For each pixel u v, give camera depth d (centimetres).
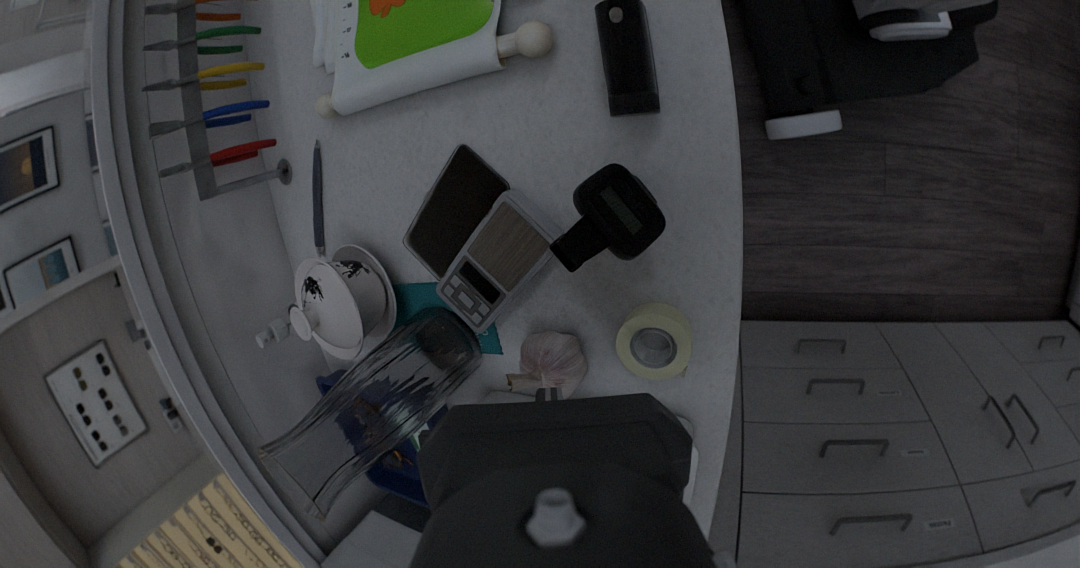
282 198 40.4
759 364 84.8
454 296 32.4
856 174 83.9
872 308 94.8
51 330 81.4
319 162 35.0
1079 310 43.6
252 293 39.8
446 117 28.1
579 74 23.2
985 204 65.7
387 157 31.7
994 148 58.2
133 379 126.3
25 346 65.5
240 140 36.3
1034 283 61.4
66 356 89.0
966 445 41.9
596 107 23.7
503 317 33.6
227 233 36.2
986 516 28.1
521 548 6.3
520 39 21.2
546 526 6.6
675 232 25.1
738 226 23.2
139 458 121.6
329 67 28.2
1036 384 41.8
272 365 42.2
